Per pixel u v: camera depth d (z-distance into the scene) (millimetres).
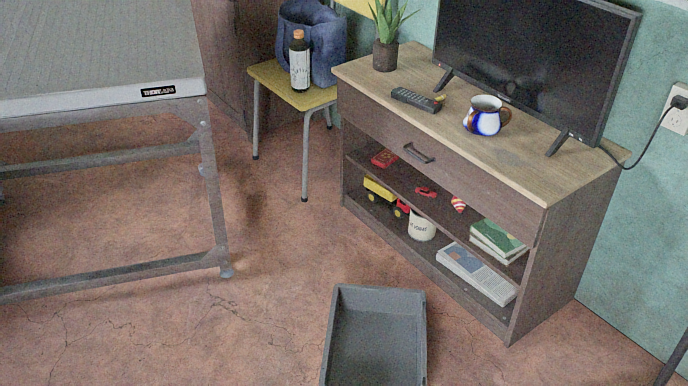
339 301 1977
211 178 1817
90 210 2374
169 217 2348
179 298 2024
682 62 1467
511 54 1680
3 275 2093
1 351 1845
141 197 2442
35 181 2513
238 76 2532
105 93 1560
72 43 1746
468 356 1860
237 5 2330
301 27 2248
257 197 2454
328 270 2139
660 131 1579
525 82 1678
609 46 1435
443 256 2059
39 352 1844
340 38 2156
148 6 1975
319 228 2312
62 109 1555
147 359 1831
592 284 1966
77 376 1781
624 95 1623
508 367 1830
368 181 2290
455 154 1703
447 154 1731
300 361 1835
